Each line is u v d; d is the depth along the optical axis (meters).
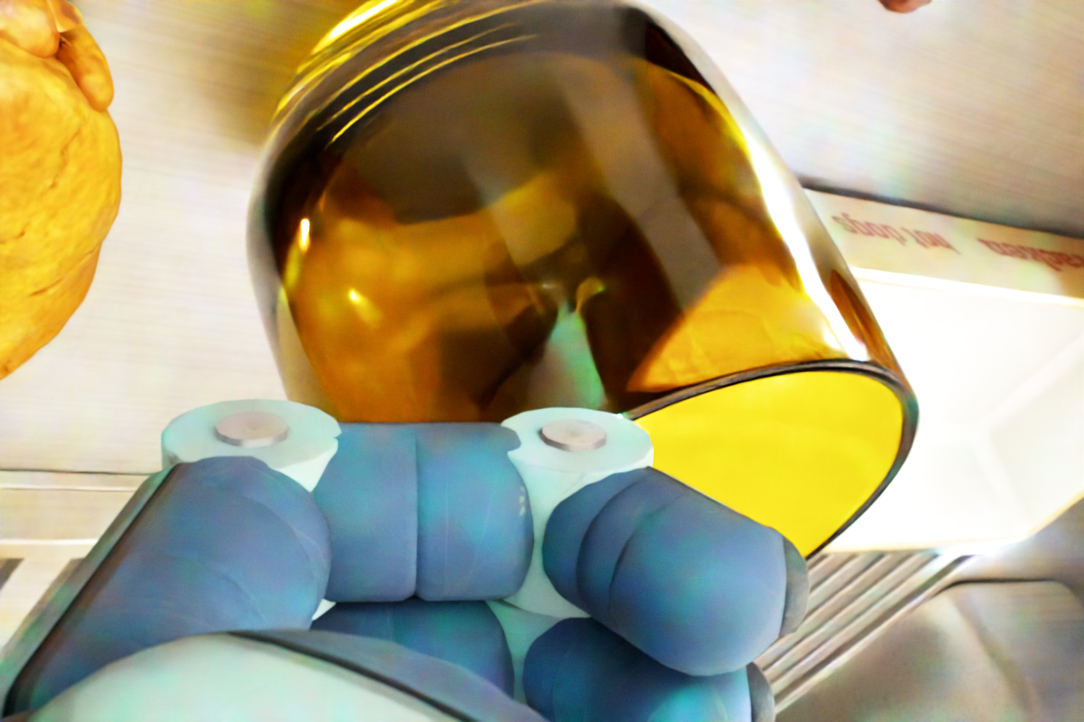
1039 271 0.335
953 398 0.425
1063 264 0.349
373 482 0.110
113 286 0.261
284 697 0.069
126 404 0.289
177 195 0.249
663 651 0.105
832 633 0.526
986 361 0.413
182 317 0.274
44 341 0.231
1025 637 0.568
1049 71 0.318
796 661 0.535
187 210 0.252
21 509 0.287
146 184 0.244
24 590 0.299
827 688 0.593
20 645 0.088
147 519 0.100
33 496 0.290
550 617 0.119
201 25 0.222
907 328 0.379
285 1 0.225
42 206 0.203
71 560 0.318
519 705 0.074
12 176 0.197
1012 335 0.406
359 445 0.112
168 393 0.291
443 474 0.111
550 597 0.114
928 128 0.318
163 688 0.070
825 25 0.277
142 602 0.089
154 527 0.098
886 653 0.575
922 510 0.423
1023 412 0.442
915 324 0.379
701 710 0.111
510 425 0.117
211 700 0.069
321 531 0.107
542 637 0.120
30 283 0.213
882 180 0.327
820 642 0.529
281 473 0.108
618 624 0.107
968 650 0.554
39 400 0.278
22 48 0.196
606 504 0.109
